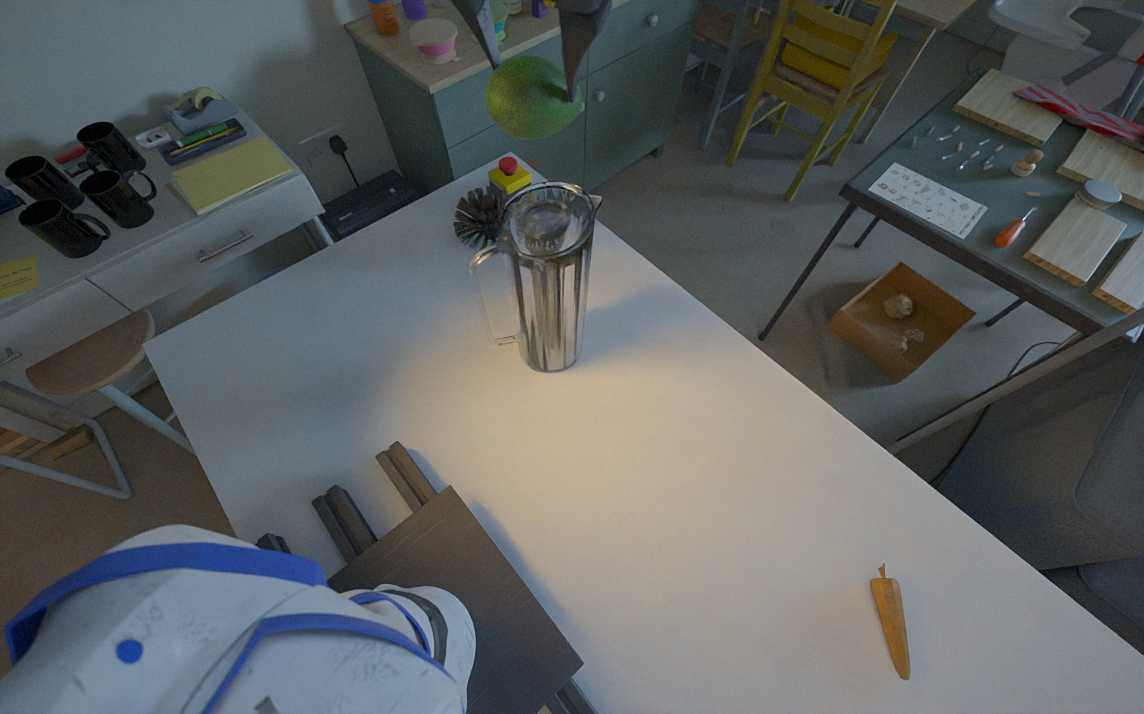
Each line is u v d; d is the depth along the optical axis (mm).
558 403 783
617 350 836
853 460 738
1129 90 1400
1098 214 1084
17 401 1422
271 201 1125
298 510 693
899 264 1853
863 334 1700
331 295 893
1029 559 1035
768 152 2344
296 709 225
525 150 1619
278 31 1279
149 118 1210
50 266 979
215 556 278
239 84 1295
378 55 1320
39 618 261
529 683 551
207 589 255
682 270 1954
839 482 720
